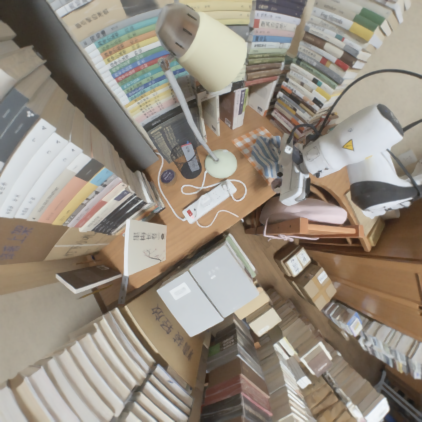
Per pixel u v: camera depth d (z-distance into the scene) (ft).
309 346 1.238
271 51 0.797
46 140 0.231
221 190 1.493
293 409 0.631
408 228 0.985
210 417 0.478
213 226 1.507
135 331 0.921
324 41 0.501
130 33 0.305
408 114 0.718
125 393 0.366
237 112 1.531
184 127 1.288
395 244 1.061
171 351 1.003
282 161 0.773
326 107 1.100
